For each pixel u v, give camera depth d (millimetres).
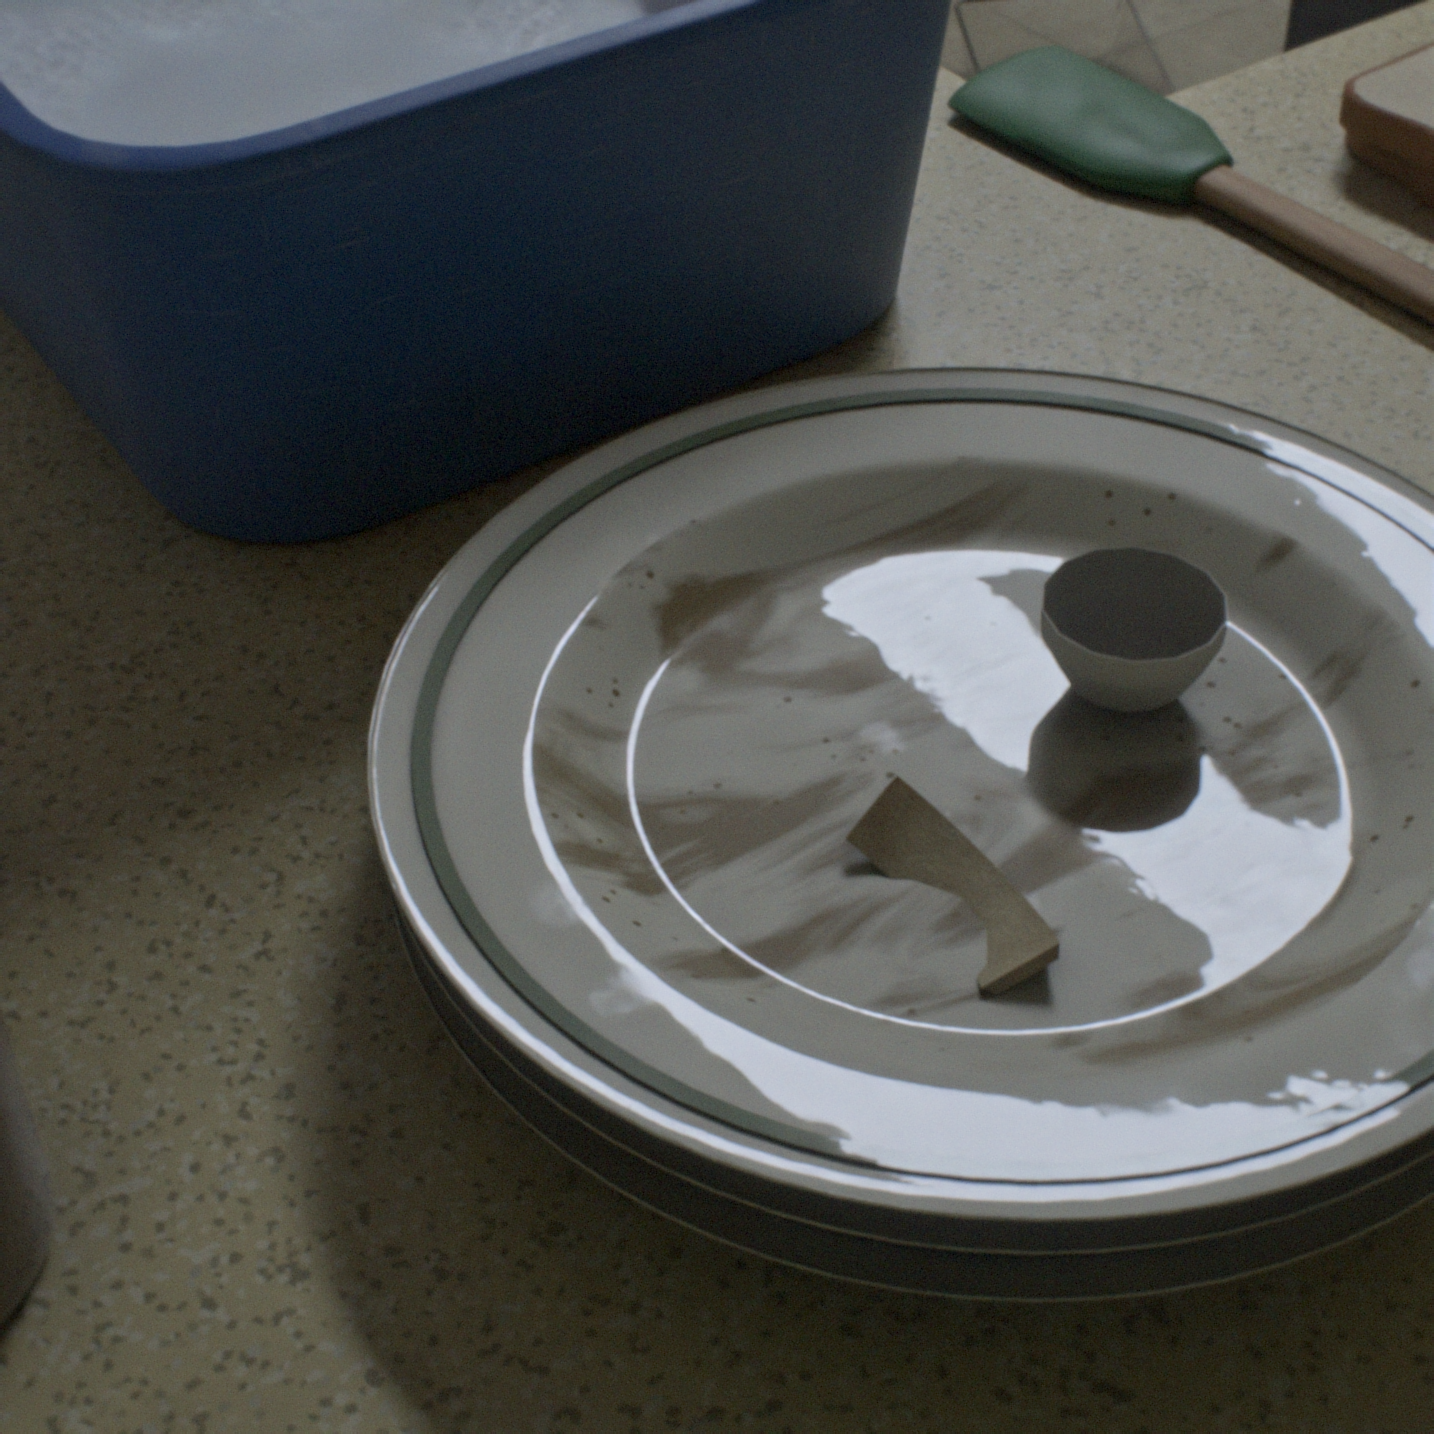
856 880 468
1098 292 700
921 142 657
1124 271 709
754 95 594
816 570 549
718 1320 424
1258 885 464
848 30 598
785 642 529
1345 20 2332
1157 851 472
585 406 632
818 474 558
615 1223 441
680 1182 423
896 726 505
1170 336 679
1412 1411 405
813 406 574
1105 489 554
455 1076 470
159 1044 480
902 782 474
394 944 500
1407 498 537
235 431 579
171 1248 440
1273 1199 402
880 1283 402
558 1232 440
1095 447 562
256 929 504
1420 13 844
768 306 649
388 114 523
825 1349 418
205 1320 427
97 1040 481
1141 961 449
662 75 572
